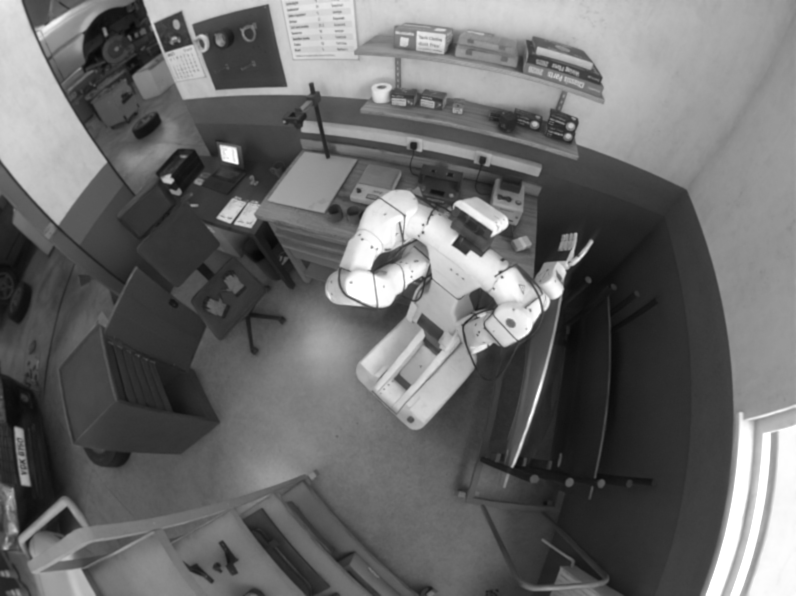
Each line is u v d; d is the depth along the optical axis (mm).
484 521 1396
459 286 848
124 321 1170
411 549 1296
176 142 3472
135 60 5854
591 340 1295
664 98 864
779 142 485
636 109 972
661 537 570
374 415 1780
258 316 2006
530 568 1171
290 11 1006
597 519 1020
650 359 1213
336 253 1688
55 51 773
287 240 1738
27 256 2310
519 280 750
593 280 2080
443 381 1558
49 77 578
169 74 4771
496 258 761
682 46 646
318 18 1030
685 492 605
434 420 1771
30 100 512
